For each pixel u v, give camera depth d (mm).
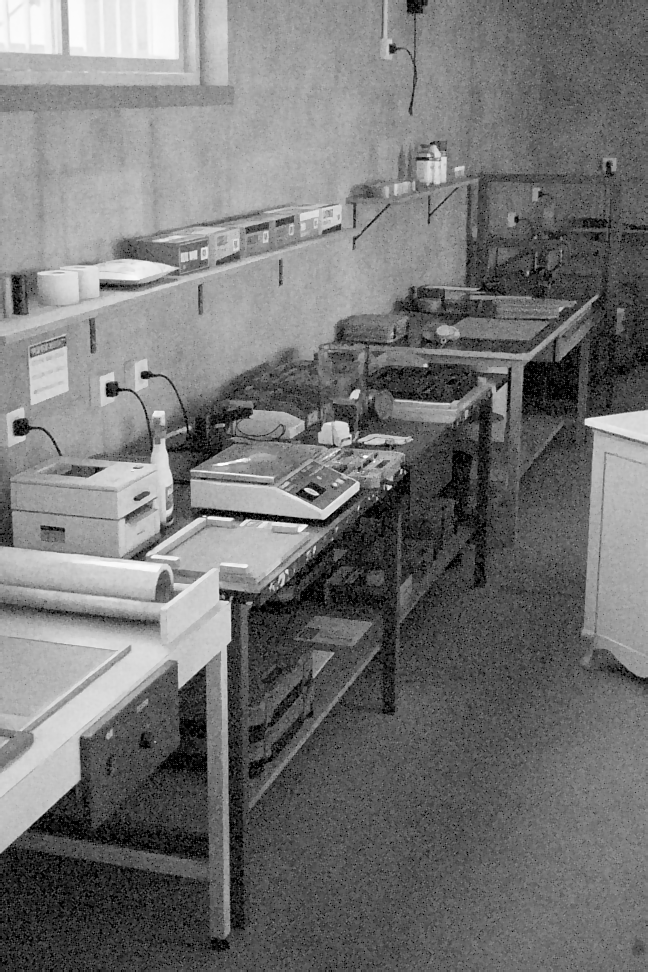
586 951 3252
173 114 4451
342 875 3558
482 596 5500
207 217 4763
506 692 4632
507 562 5893
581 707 4523
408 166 6996
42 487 3248
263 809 3880
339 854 3655
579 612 5338
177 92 4450
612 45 9762
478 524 5542
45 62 3915
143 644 2829
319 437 4344
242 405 4763
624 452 4528
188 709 3557
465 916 3386
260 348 5323
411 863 3614
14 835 2271
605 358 9143
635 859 3639
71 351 3964
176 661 2770
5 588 2977
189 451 4254
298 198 5571
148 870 3578
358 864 3609
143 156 4280
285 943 3277
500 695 4609
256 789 3504
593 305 8438
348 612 4679
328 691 4070
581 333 7334
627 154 9899
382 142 6555
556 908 3421
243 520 3592
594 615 4746
